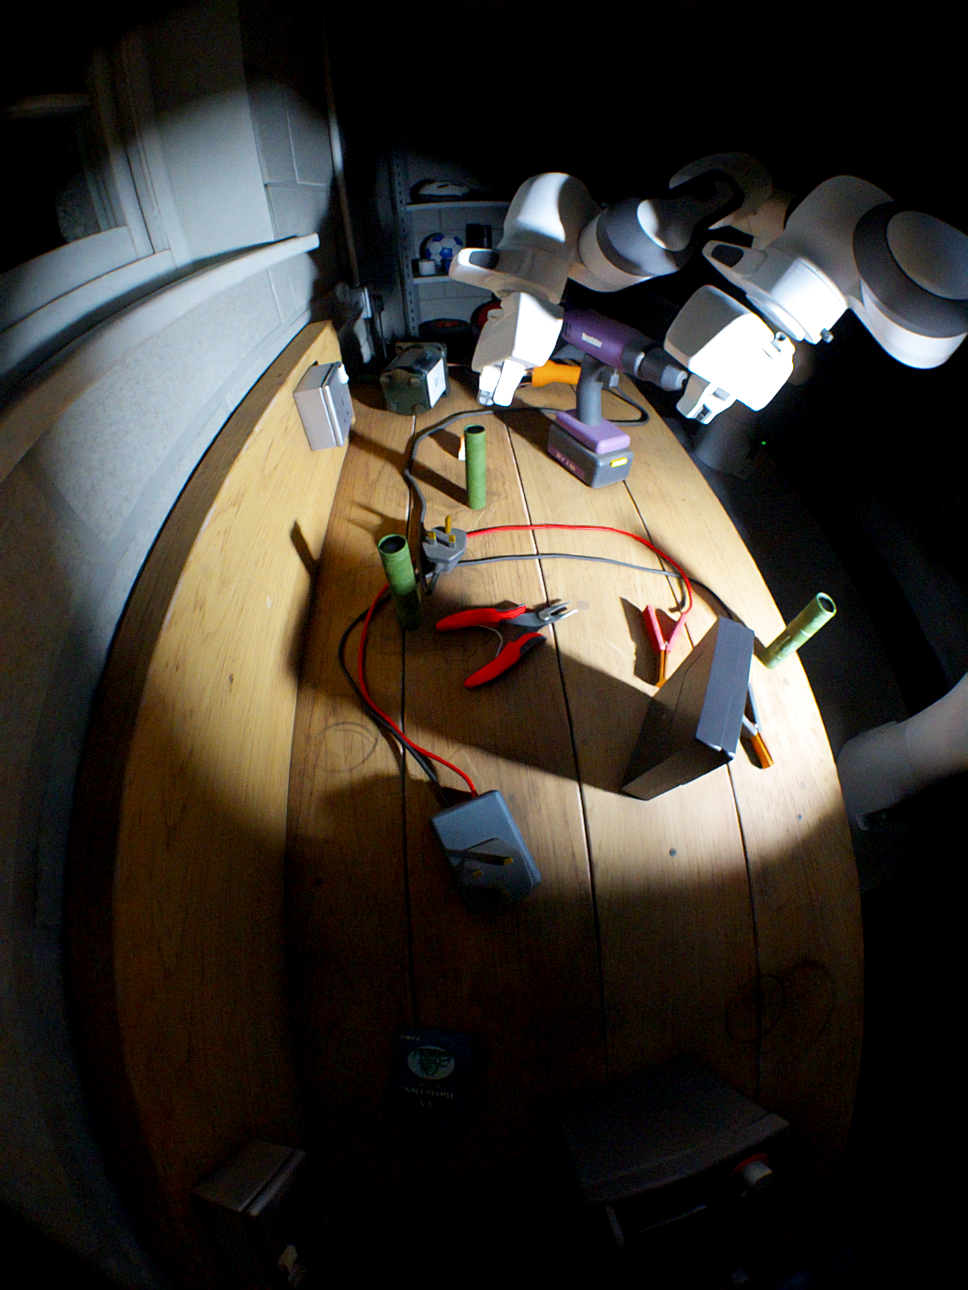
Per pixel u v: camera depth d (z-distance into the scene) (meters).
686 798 0.334
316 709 0.385
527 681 0.394
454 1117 0.192
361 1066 0.225
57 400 0.095
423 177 1.128
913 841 0.395
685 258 0.247
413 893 0.304
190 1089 0.106
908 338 0.113
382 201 0.917
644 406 0.669
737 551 0.478
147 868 0.152
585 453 0.501
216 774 0.236
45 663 0.139
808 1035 0.197
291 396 0.364
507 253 0.291
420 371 0.558
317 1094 0.206
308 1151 0.163
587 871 0.309
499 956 0.277
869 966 0.764
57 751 0.142
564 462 0.550
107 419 0.165
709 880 0.295
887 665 0.560
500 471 0.552
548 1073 0.221
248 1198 0.061
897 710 0.513
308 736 0.372
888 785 0.373
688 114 0.577
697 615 0.428
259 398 0.330
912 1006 0.482
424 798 0.343
